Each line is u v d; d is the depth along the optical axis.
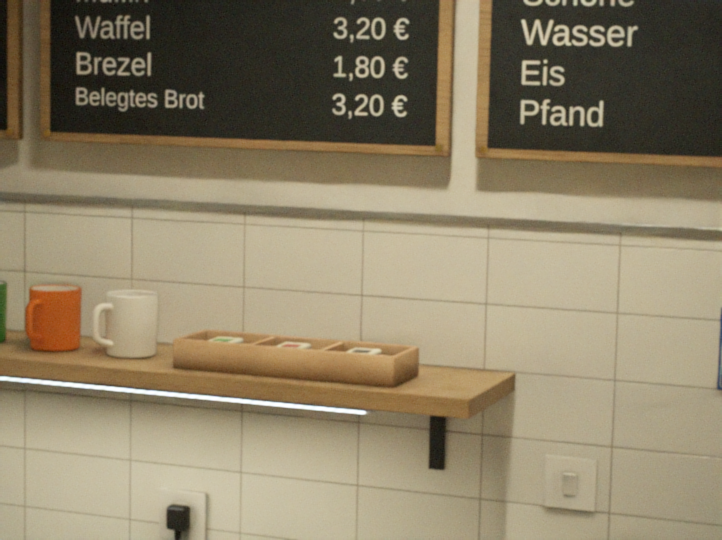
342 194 2.653
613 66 2.455
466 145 2.575
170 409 2.784
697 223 2.466
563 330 2.541
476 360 2.593
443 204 2.597
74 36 2.754
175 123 2.706
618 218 2.505
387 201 2.628
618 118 2.460
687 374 2.483
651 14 2.428
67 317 2.660
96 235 2.799
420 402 2.375
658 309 2.488
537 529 2.586
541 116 2.499
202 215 2.729
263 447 2.732
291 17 2.620
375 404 2.399
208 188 2.732
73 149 2.810
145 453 2.808
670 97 2.431
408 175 2.612
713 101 2.410
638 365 2.507
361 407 2.407
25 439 2.886
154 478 2.807
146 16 2.705
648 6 2.429
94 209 2.796
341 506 2.695
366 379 2.432
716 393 2.471
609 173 2.503
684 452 2.496
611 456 2.535
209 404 2.758
